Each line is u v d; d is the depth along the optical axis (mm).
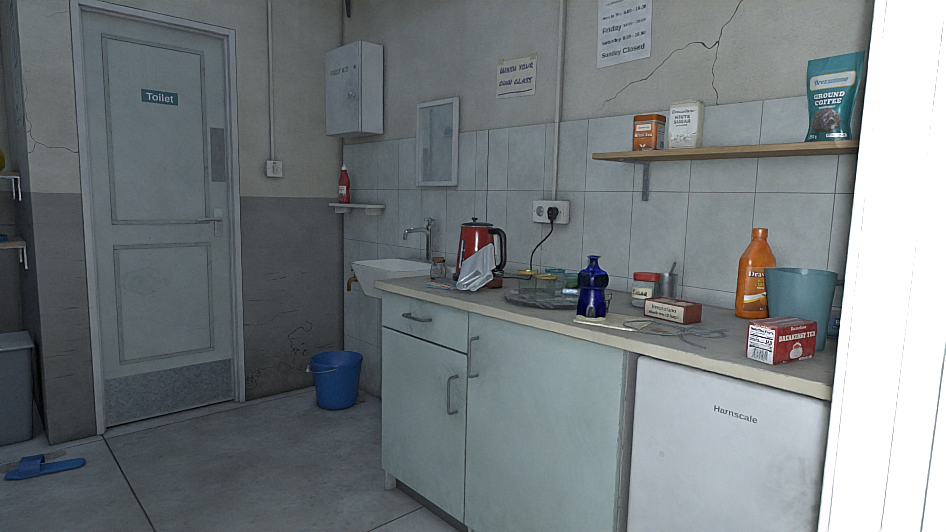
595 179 1998
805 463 1066
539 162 2188
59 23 2365
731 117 1632
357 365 3019
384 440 2146
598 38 1960
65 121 2415
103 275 2620
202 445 2544
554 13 2098
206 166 2872
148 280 2751
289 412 2952
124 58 2585
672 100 1774
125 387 2732
